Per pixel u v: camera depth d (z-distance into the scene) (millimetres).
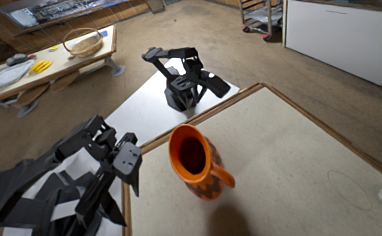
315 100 930
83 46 1446
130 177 232
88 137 287
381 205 294
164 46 2029
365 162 348
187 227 331
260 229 305
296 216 307
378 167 337
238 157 416
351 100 880
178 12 3183
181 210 355
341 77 1018
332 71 1074
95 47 1273
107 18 3533
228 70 1340
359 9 787
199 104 670
